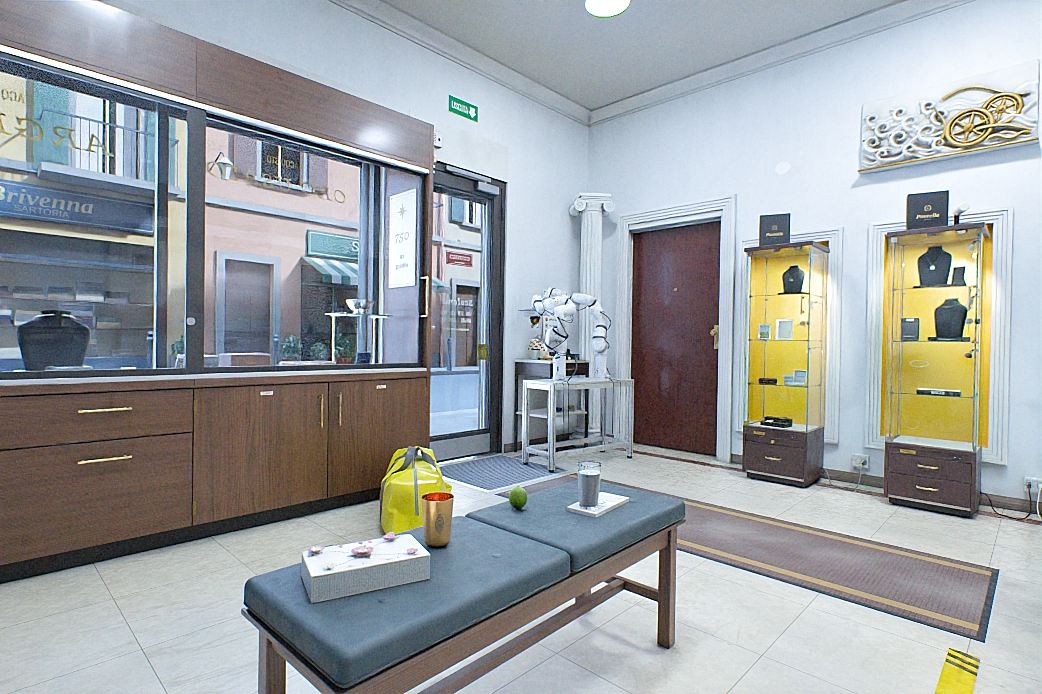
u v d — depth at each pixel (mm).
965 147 3309
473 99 4298
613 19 3759
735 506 3182
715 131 4470
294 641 944
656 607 1948
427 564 1110
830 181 3875
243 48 3067
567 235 5170
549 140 4960
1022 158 3173
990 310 3327
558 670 1565
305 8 3318
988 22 3281
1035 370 3131
